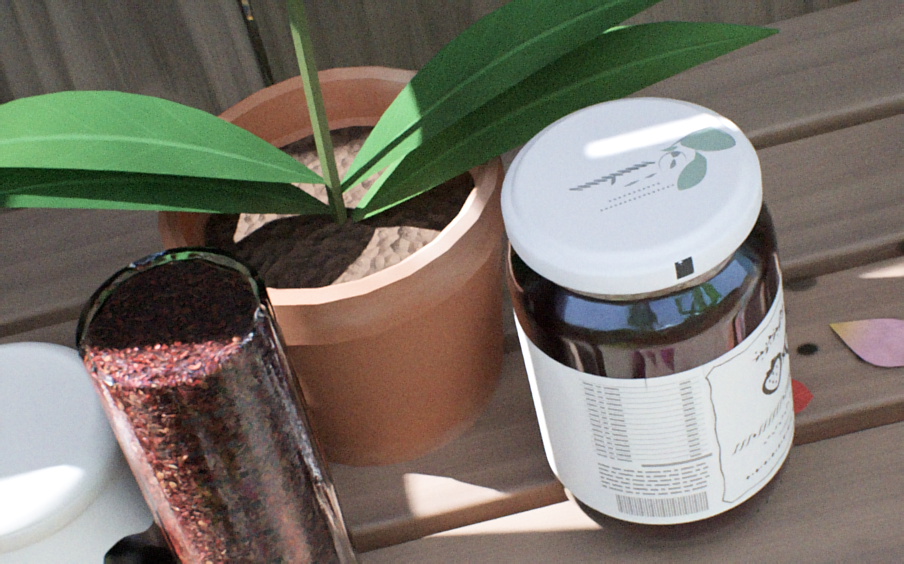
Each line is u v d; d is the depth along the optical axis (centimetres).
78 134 55.0
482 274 57.3
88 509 52.3
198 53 77.4
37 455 51.7
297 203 57.8
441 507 59.7
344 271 57.2
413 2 77.2
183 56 77.4
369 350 56.1
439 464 60.8
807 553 56.0
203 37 76.9
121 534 53.3
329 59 78.4
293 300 54.2
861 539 56.1
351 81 60.9
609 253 48.2
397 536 60.0
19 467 51.5
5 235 72.3
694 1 79.6
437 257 54.5
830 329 61.9
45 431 52.3
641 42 55.9
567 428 53.3
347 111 61.9
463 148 56.9
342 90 61.2
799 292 63.2
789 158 67.7
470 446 61.1
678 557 56.7
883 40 71.2
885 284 62.8
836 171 66.8
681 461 52.6
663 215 48.8
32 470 51.3
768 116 69.4
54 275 70.2
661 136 50.9
